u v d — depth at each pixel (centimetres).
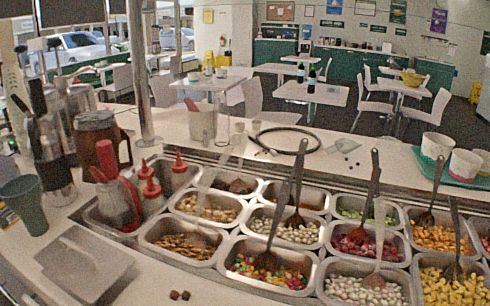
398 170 75.2
